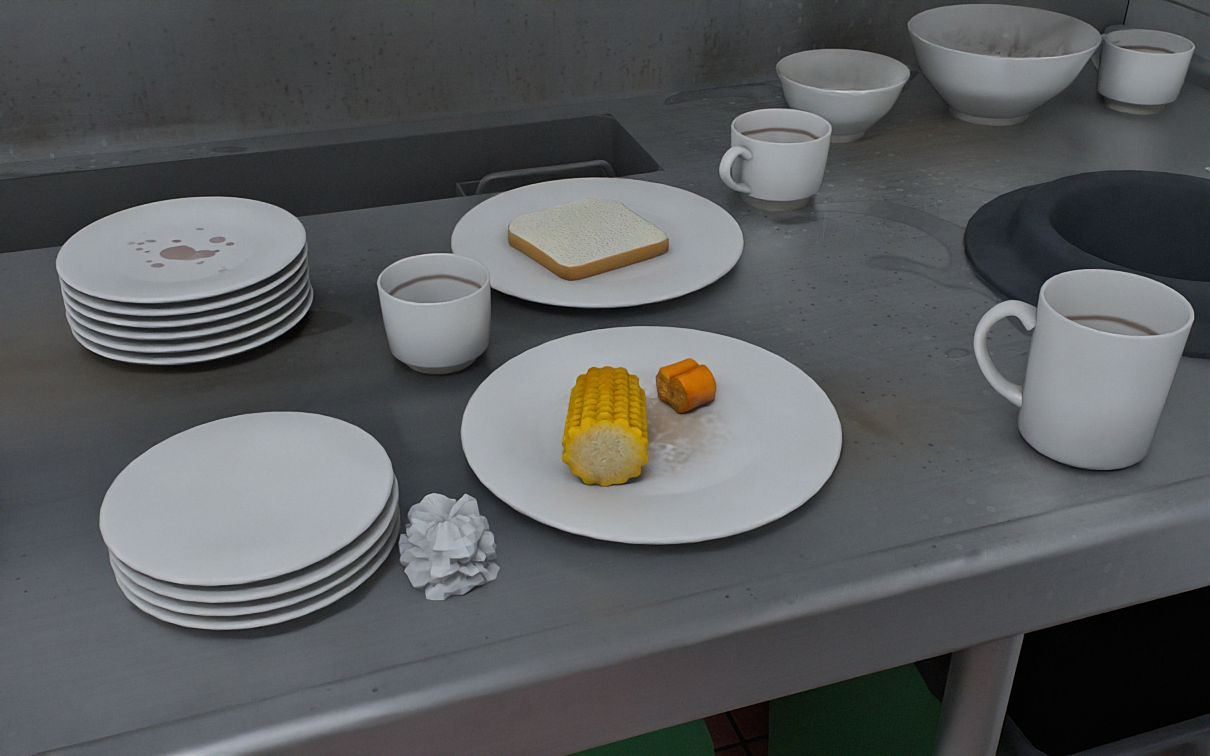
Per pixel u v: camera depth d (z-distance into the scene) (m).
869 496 0.692
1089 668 1.444
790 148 0.982
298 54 1.130
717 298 0.892
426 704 0.539
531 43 1.197
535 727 0.568
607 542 0.656
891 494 0.693
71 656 0.584
